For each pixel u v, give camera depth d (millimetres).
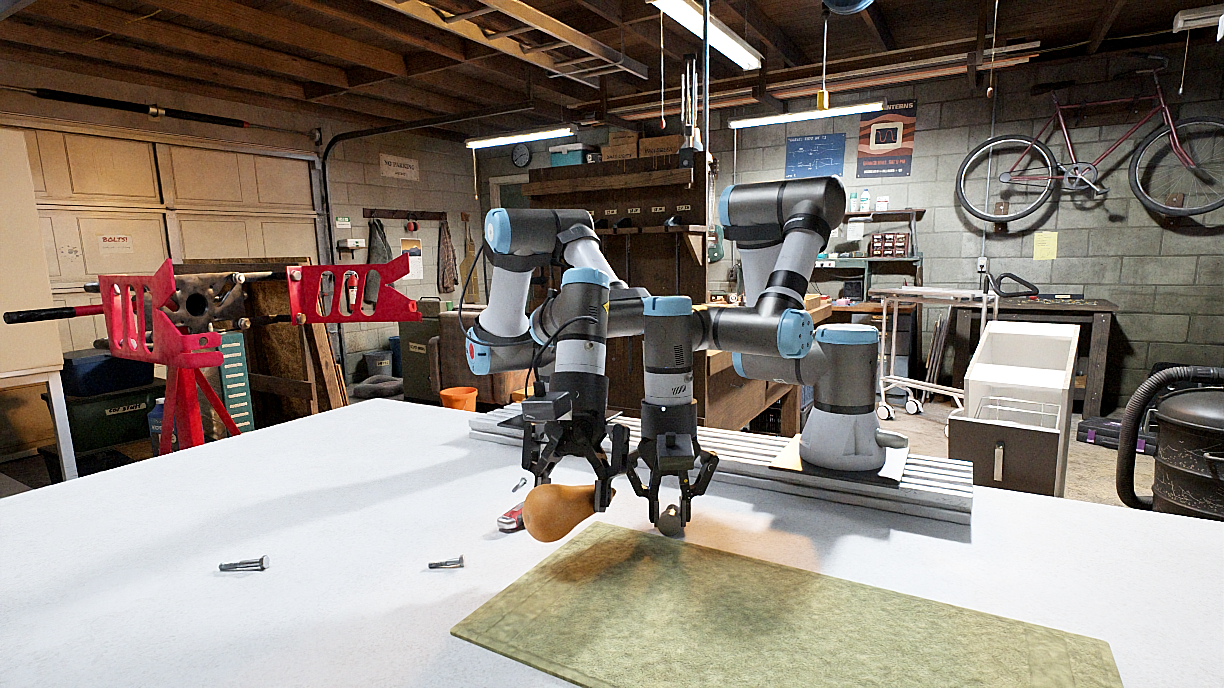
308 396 3037
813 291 5589
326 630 631
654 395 797
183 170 4658
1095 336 4178
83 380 2968
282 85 4960
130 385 3164
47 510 951
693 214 2058
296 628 636
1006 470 1993
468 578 725
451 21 3033
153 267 4532
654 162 2100
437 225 6877
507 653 582
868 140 5164
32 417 4007
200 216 4782
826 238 834
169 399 2143
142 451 2807
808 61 4761
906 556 752
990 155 4734
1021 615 629
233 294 2266
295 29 3776
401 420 1412
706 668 555
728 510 893
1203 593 661
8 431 3912
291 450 1214
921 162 4995
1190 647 575
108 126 4220
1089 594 664
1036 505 886
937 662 556
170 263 1497
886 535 806
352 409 1522
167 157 4535
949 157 4891
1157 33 4124
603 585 695
